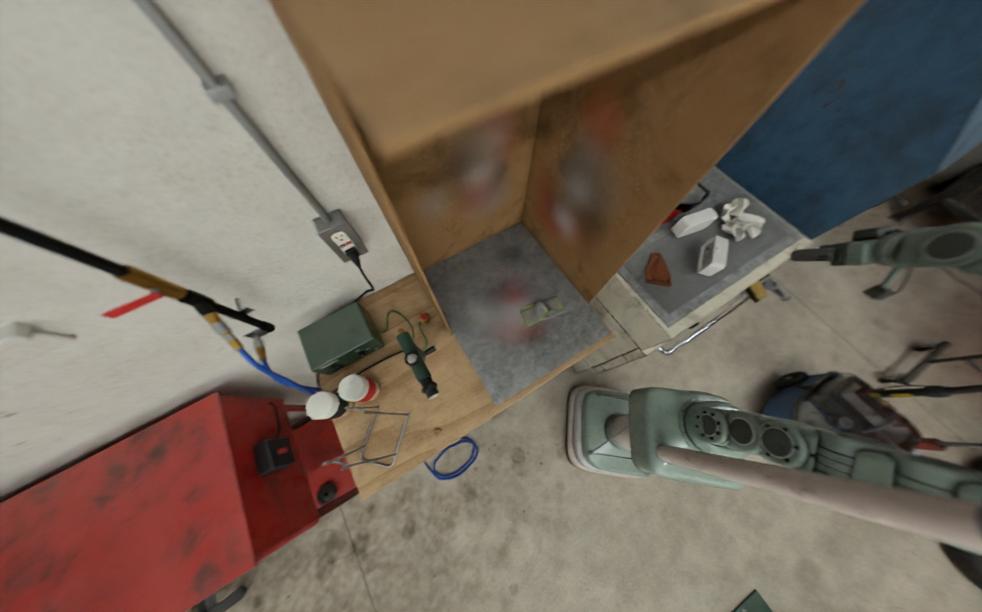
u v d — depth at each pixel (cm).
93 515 68.4
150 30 29.5
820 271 193.9
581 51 14.5
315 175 50.7
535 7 16.4
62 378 57.3
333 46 15.0
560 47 14.7
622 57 14.8
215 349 74.0
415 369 57.1
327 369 75.4
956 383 163.9
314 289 75.2
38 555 65.4
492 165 70.2
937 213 212.1
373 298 89.9
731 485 75.7
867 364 168.8
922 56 69.8
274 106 39.8
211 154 40.5
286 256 61.8
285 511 79.6
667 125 41.5
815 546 135.3
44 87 28.9
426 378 56.6
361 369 81.1
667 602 128.1
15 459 68.6
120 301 50.8
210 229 48.8
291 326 83.0
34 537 66.8
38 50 27.1
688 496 143.9
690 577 131.4
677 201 46.0
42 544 66.2
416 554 136.0
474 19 15.9
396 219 33.7
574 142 59.2
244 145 41.7
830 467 48.0
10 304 42.5
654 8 16.2
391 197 61.9
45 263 40.7
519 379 79.1
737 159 113.0
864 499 35.2
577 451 137.6
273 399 99.8
